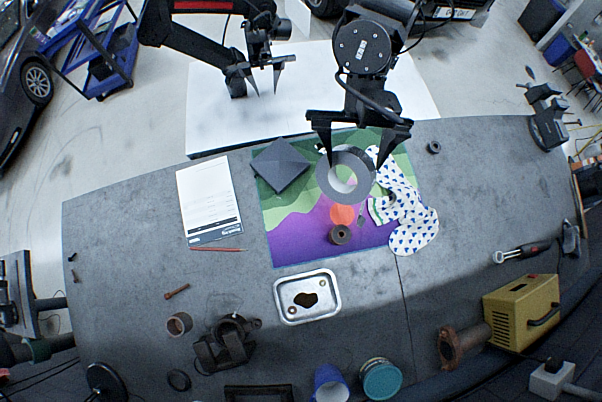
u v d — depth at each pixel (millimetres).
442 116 1627
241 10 389
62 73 1141
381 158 361
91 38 1021
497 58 1829
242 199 564
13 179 1560
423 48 1790
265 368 484
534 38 1930
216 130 643
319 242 543
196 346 377
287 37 499
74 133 1632
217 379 476
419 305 511
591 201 624
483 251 535
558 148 609
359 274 528
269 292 521
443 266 529
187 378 469
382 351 490
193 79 685
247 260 536
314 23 1834
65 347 594
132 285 520
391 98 242
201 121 650
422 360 481
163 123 1616
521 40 1981
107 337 488
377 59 211
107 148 1585
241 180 574
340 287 523
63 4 1561
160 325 501
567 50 1439
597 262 523
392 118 195
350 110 310
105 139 1604
